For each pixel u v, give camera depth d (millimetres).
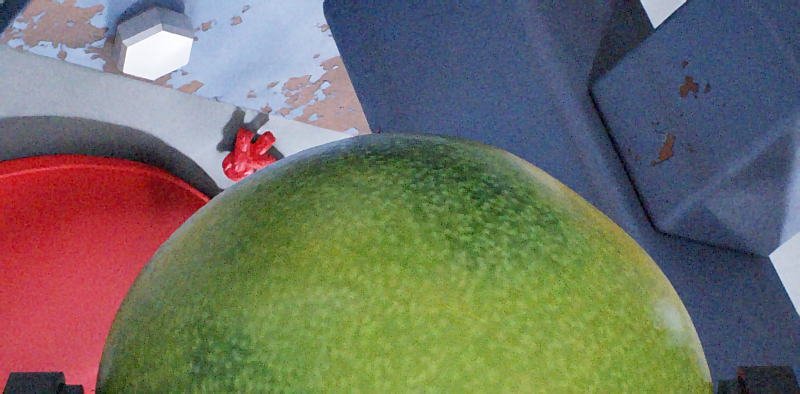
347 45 390
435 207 206
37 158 416
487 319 199
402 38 380
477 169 213
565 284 204
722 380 221
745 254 360
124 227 422
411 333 198
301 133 442
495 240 204
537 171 222
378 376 197
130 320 216
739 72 335
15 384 220
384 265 201
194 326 207
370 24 387
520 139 357
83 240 417
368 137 222
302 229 206
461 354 197
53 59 396
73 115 412
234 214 214
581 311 203
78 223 415
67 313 428
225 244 211
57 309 426
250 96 417
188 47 388
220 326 204
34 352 434
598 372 201
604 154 348
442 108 371
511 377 197
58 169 414
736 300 347
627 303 208
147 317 213
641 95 348
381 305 199
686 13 344
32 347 432
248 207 214
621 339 205
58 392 221
